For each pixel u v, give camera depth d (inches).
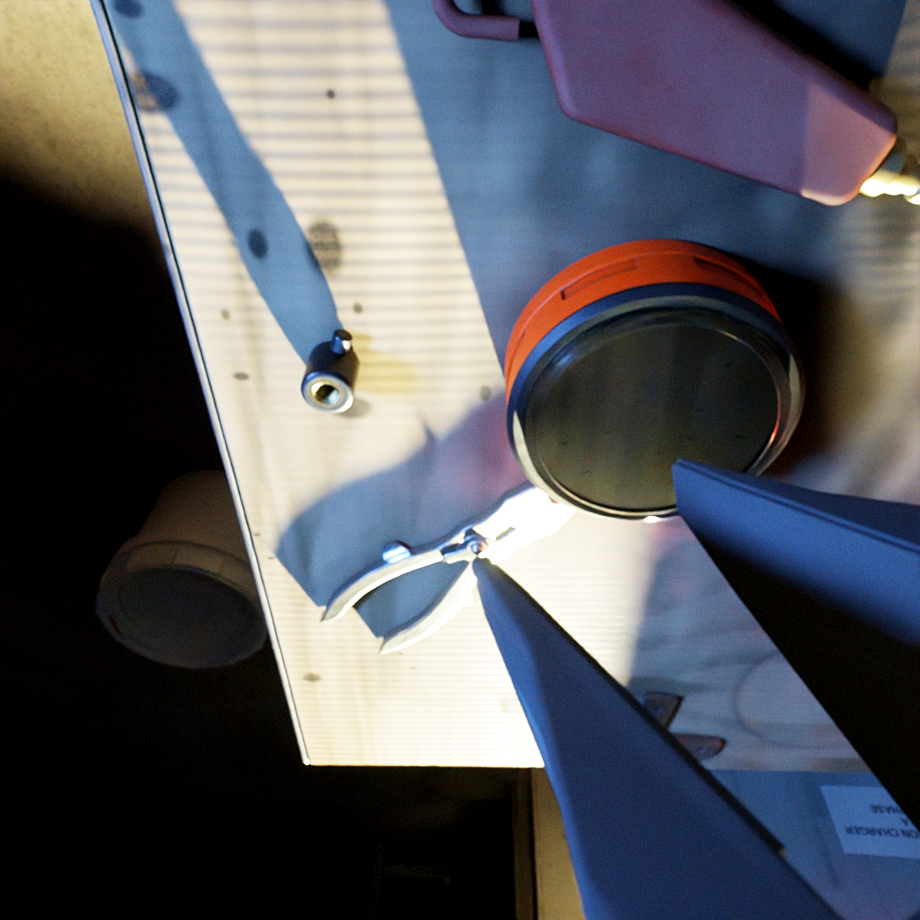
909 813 5.17
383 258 10.69
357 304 11.16
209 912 117.88
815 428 12.60
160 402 55.54
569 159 9.80
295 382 12.07
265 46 9.00
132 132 9.67
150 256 48.18
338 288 11.00
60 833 100.36
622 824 3.15
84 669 77.14
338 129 9.59
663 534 14.26
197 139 9.69
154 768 89.95
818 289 10.96
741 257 10.64
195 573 51.45
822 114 8.62
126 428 57.13
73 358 53.16
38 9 39.77
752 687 17.45
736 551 5.60
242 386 12.13
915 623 4.49
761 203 10.15
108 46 9.06
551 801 57.62
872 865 27.14
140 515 63.04
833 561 4.83
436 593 15.43
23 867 106.18
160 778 91.48
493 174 9.93
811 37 8.91
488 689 17.62
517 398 10.47
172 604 55.65
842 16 8.78
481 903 98.52
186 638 58.22
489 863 106.51
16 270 48.92
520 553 14.64
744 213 10.24
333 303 11.16
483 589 5.04
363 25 8.85
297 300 11.13
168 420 56.61
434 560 14.40
